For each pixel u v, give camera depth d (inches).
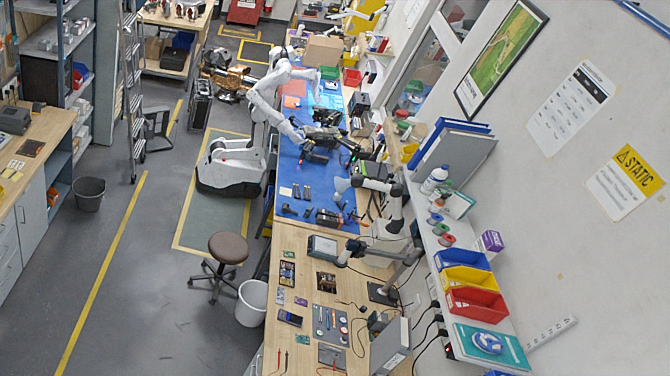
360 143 149.06
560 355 58.97
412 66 145.20
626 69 61.15
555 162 68.61
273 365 88.89
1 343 124.68
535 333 63.63
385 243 103.76
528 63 81.23
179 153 194.44
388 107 155.07
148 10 218.32
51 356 122.32
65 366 120.32
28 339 125.90
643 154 55.49
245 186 169.61
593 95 65.26
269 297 101.16
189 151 195.82
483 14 101.13
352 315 98.27
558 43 75.27
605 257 56.60
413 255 91.98
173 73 233.24
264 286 129.51
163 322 131.46
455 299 69.68
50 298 136.39
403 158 100.52
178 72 234.28
